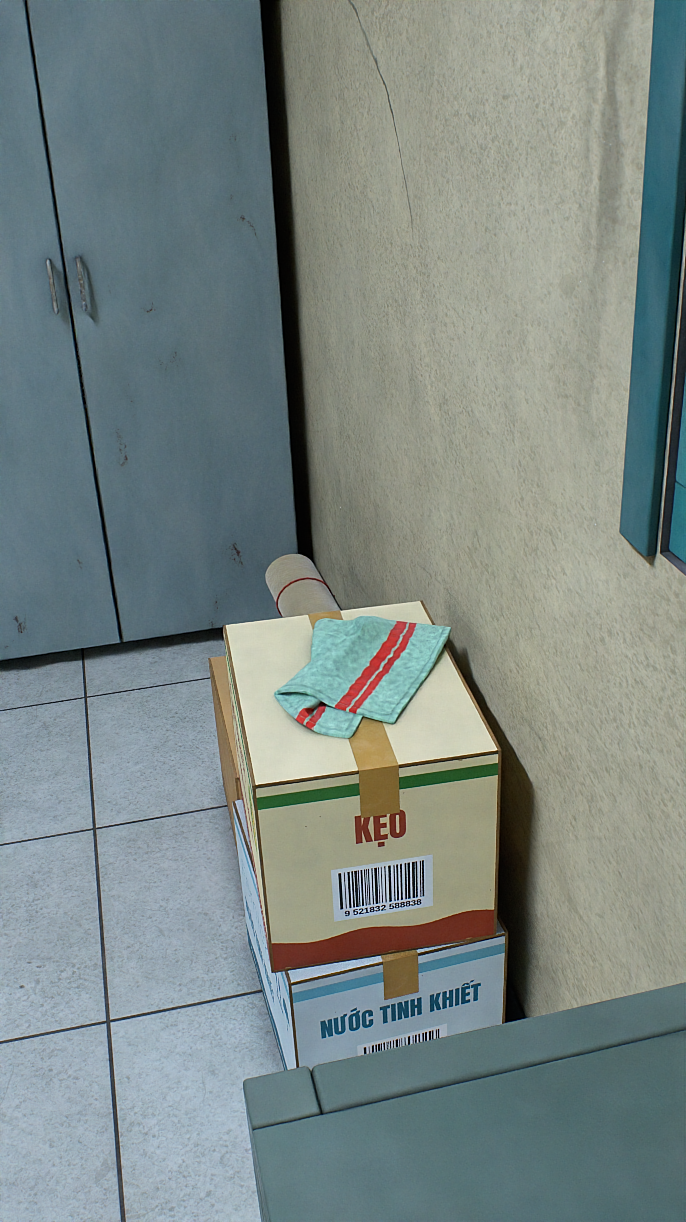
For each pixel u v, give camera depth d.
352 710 1.442
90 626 2.733
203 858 2.134
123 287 2.395
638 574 1.070
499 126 1.238
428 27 1.416
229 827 2.212
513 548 1.403
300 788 1.342
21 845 2.190
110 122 2.244
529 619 1.384
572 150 1.069
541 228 1.169
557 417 1.205
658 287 0.924
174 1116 1.633
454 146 1.391
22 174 2.250
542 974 1.537
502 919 1.689
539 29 1.097
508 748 1.541
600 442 1.109
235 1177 1.541
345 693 1.475
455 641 1.719
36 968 1.903
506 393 1.345
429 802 1.385
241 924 1.975
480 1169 0.744
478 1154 0.754
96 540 2.638
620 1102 0.784
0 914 2.022
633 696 1.121
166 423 2.550
